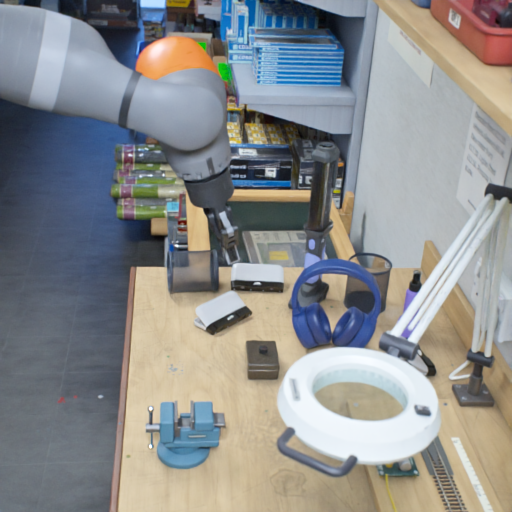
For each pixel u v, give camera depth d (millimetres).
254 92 2498
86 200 4161
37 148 4732
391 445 835
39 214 3995
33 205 4078
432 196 1881
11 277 3464
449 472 1291
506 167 1475
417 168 1994
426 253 1864
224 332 1630
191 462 1293
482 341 1479
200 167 1272
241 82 2581
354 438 834
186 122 1181
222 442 1350
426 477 1282
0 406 2741
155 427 1295
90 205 4113
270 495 1254
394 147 2195
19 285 3411
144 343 1584
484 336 1411
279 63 2542
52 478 2468
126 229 3904
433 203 1874
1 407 2737
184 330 1629
